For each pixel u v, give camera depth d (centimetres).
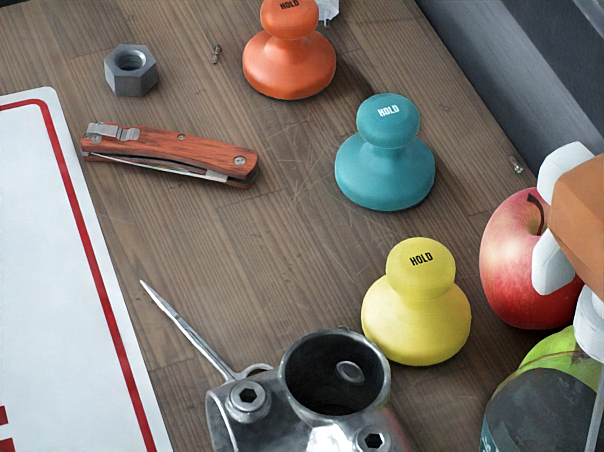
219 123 96.9
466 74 105.5
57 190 92.7
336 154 95.1
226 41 102.3
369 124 89.3
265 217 91.4
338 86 99.3
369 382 79.3
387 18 104.0
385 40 102.5
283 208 91.9
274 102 98.2
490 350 84.7
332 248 89.7
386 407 75.6
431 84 99.6
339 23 103.6
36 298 86.9
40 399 82.1
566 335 75.8
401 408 82.0
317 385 80.7
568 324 86.0
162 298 86.7
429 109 97.9
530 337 85.4
